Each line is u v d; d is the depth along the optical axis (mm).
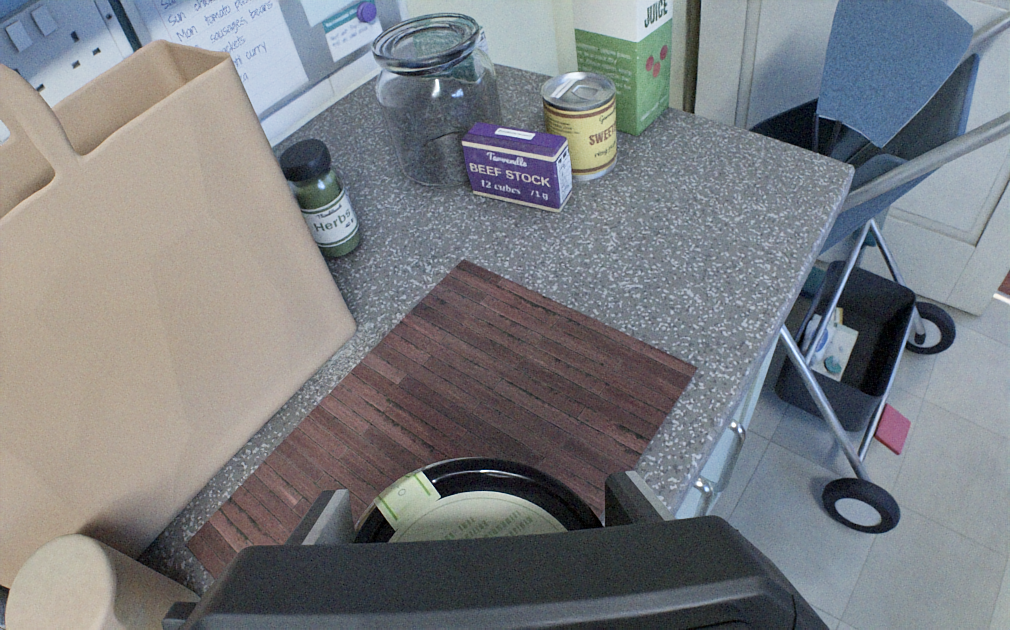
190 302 341
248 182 342
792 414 1379
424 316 478
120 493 342
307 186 483
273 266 384
